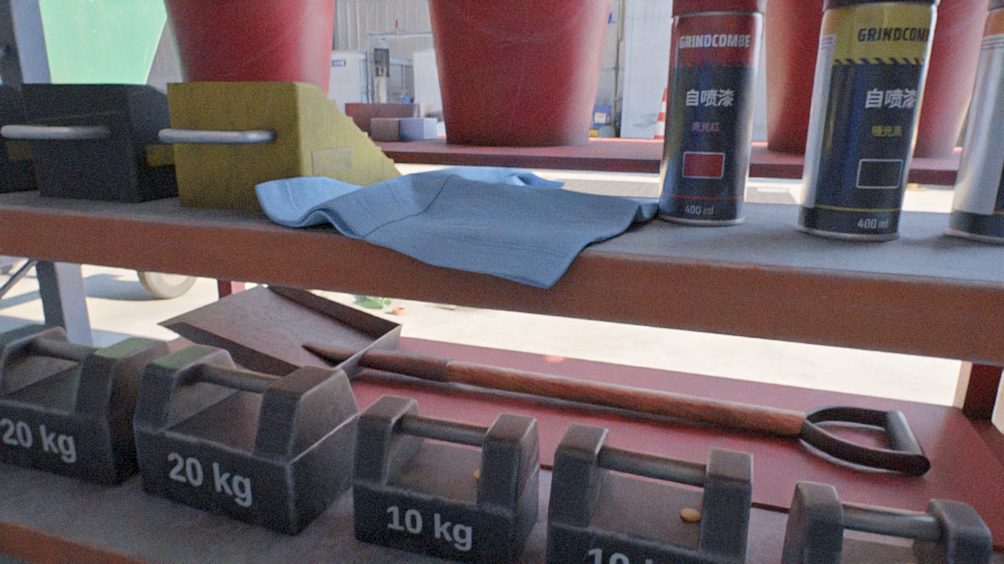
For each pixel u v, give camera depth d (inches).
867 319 14.08
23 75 32.28
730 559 20.19
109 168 22.44
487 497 22.76
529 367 42.98
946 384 51.50
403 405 25.23
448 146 32.14
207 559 23.86
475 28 30.77
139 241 20.11
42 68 33.12
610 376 41.66
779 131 30.08
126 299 71.82
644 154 27.93
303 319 46.00
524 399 38.28
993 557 24.32
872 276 13.87
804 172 18.16
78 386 27.93
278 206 19.23
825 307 14.29
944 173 22.60
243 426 26.80
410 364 39.97
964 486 29.78
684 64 18.37
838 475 30.61
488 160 27.73
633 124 299.82
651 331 63.12
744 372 53.52
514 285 16.50
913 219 20.64
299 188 20.04
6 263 53.27
